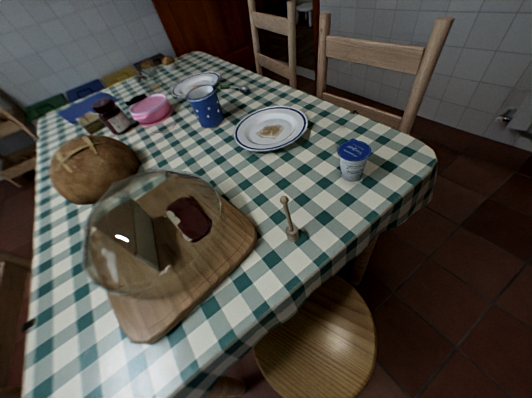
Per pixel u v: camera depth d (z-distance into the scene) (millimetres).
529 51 1125
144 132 750
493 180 1249
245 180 517
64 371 338
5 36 1817
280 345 565
